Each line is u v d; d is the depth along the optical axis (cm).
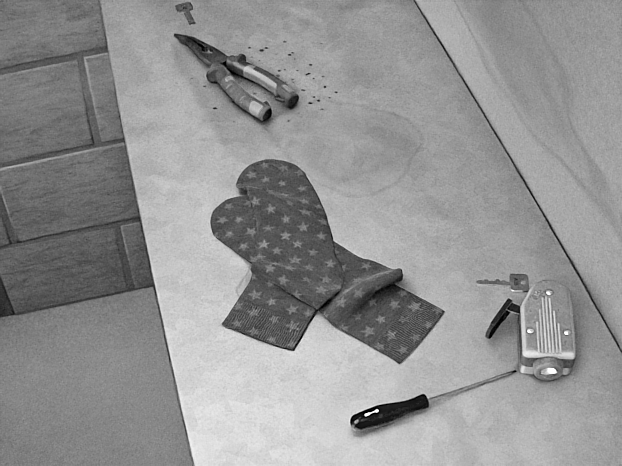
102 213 187.3
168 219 114.0
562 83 101.8
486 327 102.1
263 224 112.4
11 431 181.3
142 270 201.3
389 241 110.8
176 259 109.7
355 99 127.9
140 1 145.3
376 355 100.1
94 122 172.1
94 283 200.2
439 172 118.2
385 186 116.8
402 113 125.8
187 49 136.4
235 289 106.5
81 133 172.8
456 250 109.6
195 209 115.0
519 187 116.2
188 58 135.0
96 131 173.6
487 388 96.9
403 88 129.3
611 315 101.4
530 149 114.2
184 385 98.1
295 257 108.8
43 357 193.3
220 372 99.1
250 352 100.8
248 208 114.4
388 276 103.3
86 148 175.6
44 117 168.2
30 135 170.0
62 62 161.6
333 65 133.0
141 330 197.6
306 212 112.9
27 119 167.4
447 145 121.5
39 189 179.0
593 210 100.9
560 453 91.4
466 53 128.3
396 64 132.8
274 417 95.3
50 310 201.6
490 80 122.0
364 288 102.8
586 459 90.8
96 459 177.1
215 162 120.4
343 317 102.4
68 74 163.4
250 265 108.9
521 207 113.9
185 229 112.8
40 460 176.9
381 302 104.5
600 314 104.1
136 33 139.6
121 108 128.0
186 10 142.7
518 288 105.3
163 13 142.8
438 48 135.2
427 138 122.4
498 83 119.6
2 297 196.3
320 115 125.9
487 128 123.5
